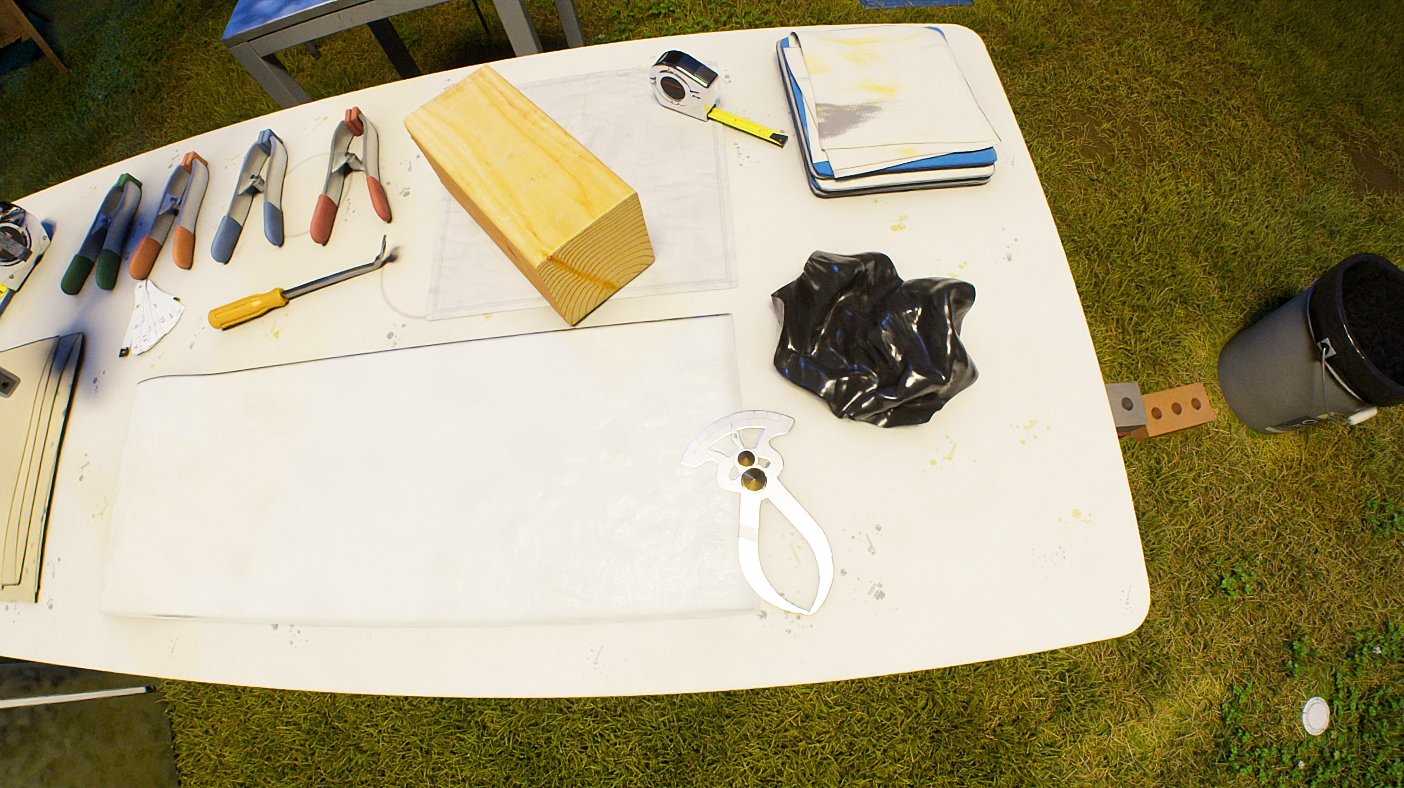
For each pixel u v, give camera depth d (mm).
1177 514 1084
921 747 980
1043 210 463
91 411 448
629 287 453
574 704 1010
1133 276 1225
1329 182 1334
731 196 476
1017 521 387
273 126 542
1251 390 1068
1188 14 1503
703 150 491
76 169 1592
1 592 388
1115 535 380
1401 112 1384
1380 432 1097
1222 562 1035
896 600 376
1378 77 1451
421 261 472
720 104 509
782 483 403
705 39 538
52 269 510
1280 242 1235
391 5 633
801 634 372
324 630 382
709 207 473
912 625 370
